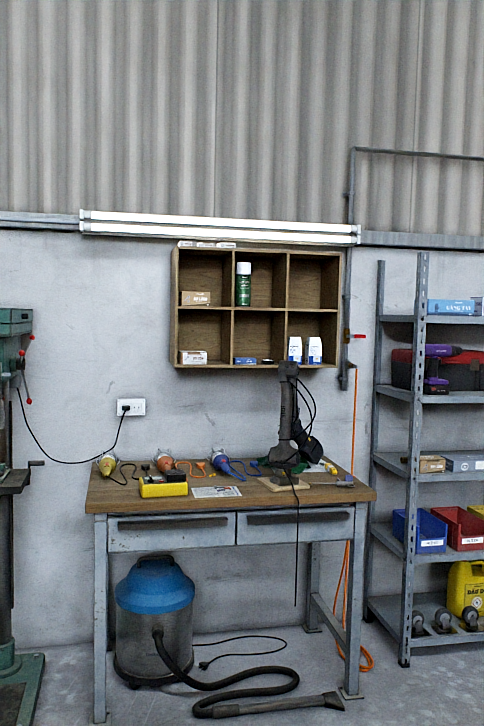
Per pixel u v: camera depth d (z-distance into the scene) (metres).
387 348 2.907
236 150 2.685
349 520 2.320
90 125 2.574
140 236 2.569
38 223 2.495
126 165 2.604
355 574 2.347
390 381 2.925
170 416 2.725
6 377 2.152
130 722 2.213
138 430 2.701
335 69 2.758
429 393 2.534
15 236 2.528
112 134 2.585
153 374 2.693
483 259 2.968
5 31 2.476
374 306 2.875
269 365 2.546
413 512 2.541
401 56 2.822
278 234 2.625
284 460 2.333
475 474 2.588
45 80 2.501
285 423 2.351
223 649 2.708
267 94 2.689
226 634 2.835
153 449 2.722
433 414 2.987
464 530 2.811
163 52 2.585
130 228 2.496
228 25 2.653
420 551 2.588
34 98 2.520
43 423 2.616
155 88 2.599
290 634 2.848
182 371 2.718
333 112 2.776
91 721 2.205
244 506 2.202
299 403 2.842
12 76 2.476
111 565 2.730
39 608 2.682
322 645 2.759
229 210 2.722
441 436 3.006
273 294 2.739
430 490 3.020
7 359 2.169
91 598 2.725
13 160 2.504
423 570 3.051
